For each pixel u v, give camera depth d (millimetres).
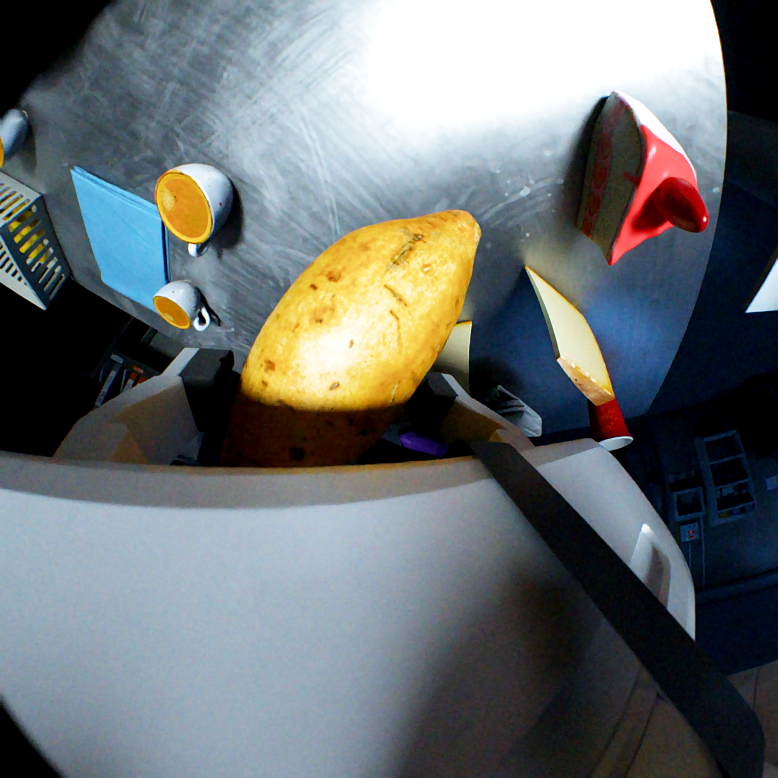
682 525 1544
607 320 214
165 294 119
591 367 158
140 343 671
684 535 1473
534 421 395
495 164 95
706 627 627
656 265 132
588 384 153
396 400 57
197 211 67
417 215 138
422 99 56
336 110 56
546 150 79
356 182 108
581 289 185
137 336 1043
